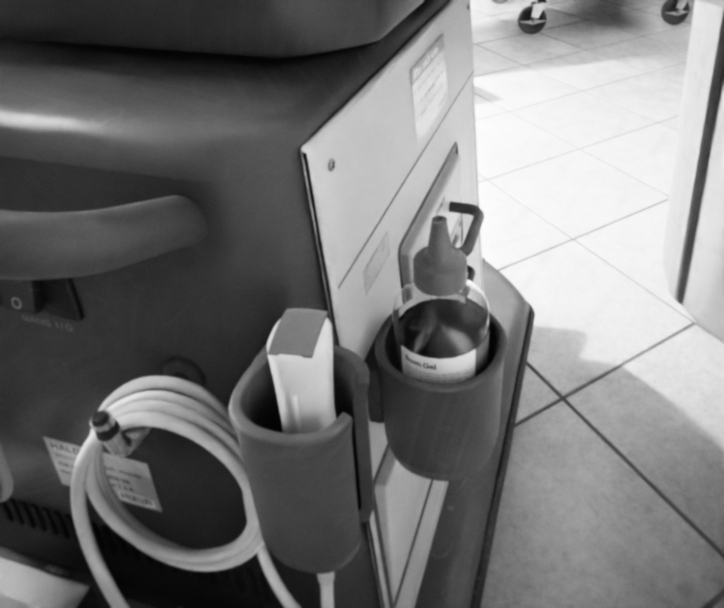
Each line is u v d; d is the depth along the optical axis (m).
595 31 2.647
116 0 0.396
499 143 1.739
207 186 0.307
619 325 1.101
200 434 0.340
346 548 0.311
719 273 1.013
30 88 0.369
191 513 0.441
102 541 0.495
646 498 0.819
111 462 0.440
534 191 1.508
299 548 0.305
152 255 0.285
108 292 0.362
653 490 0.829
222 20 0.381
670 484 0.835
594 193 1.494
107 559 0.506
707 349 1.046
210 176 0.306
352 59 0.407
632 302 1.153
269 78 0.374
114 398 0.358
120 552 0.495
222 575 0.463
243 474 0.354
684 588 0.722
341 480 0.290
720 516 0.796
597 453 0.879
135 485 0.445
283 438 0.271
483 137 1.775
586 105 1.959
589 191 1.502
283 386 0.278
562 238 1.335
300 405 0.282
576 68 2.255
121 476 0.445
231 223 0.317
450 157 0.596
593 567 0.745
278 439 0.271
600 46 2.475
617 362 1.026
